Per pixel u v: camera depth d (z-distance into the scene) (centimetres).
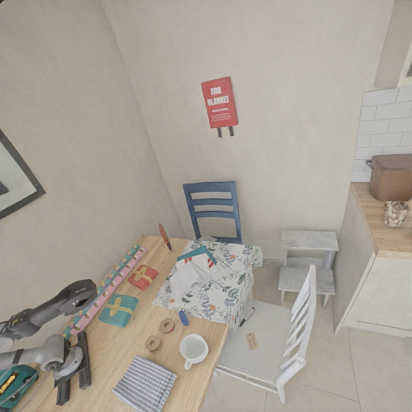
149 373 58.8
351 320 107.2
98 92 102.3
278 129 112.0
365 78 80.9
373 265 78.2
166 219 173.9
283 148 118.0
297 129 107.9
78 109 92.9
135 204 138.8
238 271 96.3
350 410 90.2
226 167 140.8
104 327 83.8
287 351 78.5
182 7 88.0
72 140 92.2
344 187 117.4
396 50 63.5
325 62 82.9
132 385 56.9
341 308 112.9
